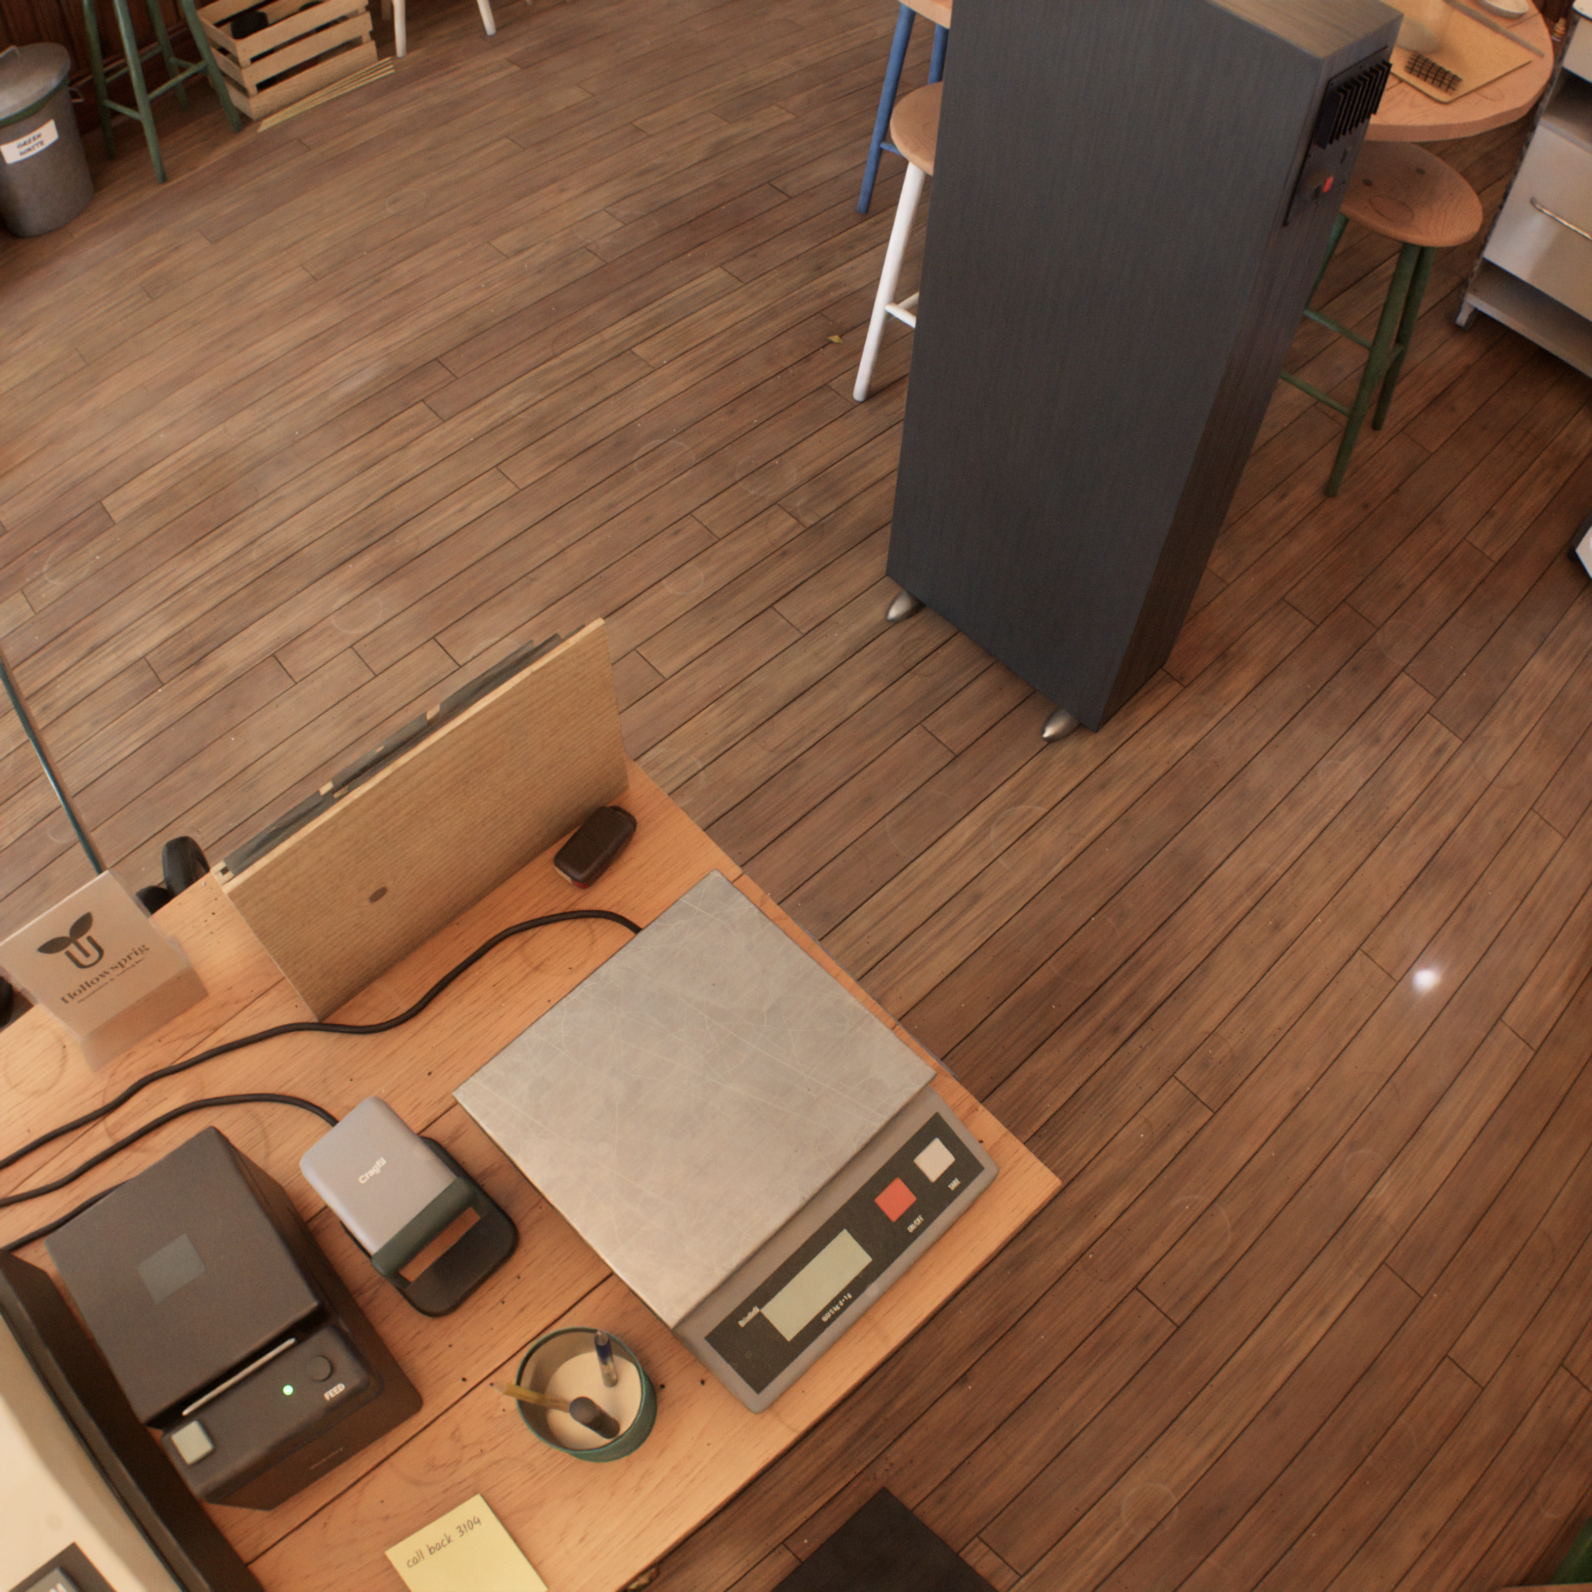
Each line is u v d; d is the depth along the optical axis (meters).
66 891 1.971
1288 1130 1.875
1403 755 2.222
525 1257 0.868
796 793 2.130
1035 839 2.107
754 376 2.610
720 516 2.417
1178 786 2.169
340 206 2.880
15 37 2.710
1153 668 2.215
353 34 3.114
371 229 2.833
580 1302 0.855
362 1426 0.745
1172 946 2.022
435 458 2.467
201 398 2.542
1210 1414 1.660
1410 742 2.237
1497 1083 1.917
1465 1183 1.834
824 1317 0.828
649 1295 0.790
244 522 2.373
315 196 2.902
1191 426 1.621
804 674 2.247
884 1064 0.876
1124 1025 1.953
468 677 2.215
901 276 2.793
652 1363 0.836
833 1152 0.844
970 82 1.503
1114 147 1.423
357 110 3.103
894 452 2.518
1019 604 2.114
